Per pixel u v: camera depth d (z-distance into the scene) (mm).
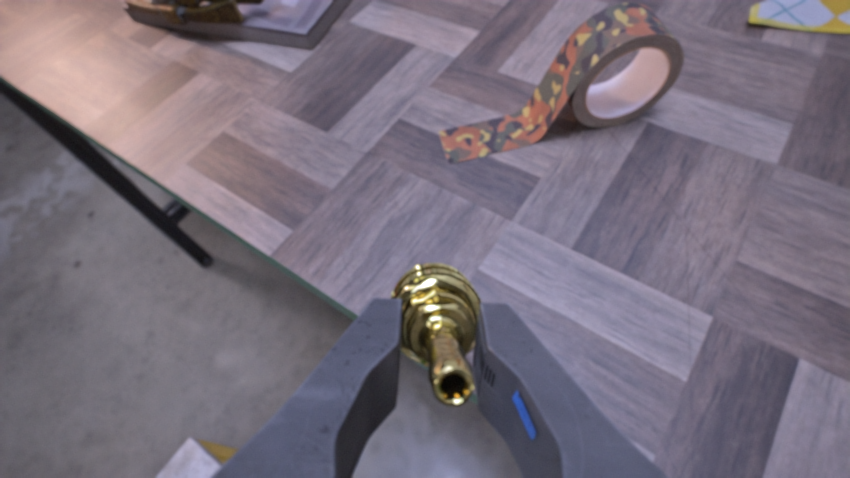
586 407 105
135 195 986
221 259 1252
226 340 1119
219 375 1073
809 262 219
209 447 554
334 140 305
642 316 215
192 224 1333
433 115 305
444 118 303
